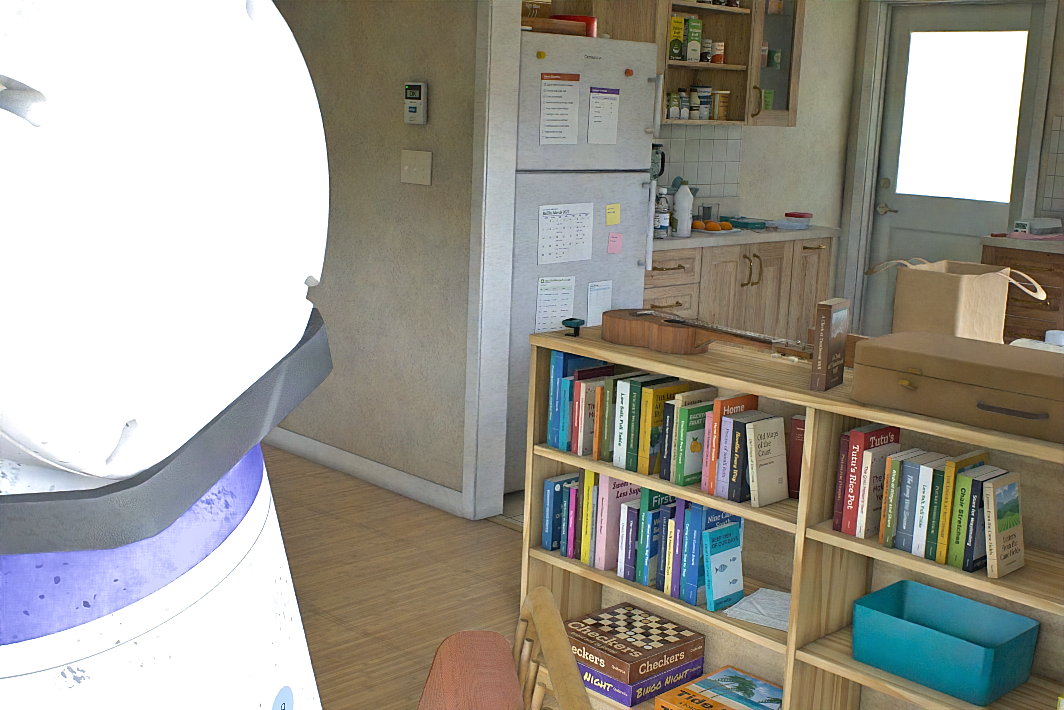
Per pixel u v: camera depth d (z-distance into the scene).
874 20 6.974
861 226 7.182
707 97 5.868
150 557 0.315
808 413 2.579
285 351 0.322
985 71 6.701
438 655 1.612
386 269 4.771
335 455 5.107
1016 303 5.986
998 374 2.317
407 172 4.616
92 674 0.317
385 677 3.311
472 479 4.530
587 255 4.838
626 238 4.978
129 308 0.269
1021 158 6.598
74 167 0.250
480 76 4.282
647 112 4.942
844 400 2.533
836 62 6.978
